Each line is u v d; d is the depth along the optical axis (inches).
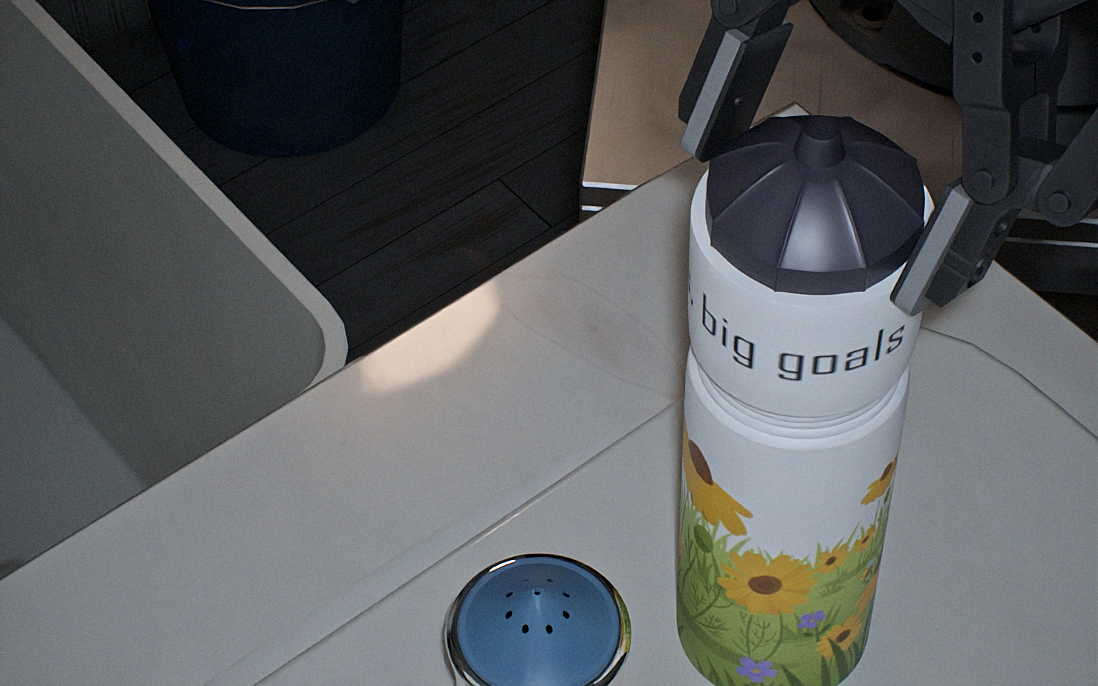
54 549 27.67
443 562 27.23
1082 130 18.11
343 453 28.61
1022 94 18.61
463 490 28.21
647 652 26.32
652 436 28.45
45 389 48.04
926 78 39.01
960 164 37.90
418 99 84.63
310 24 76.66
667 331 29.92
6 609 27.09
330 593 27.20
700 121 20.71
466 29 87.22
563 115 83.97
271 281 34.09
